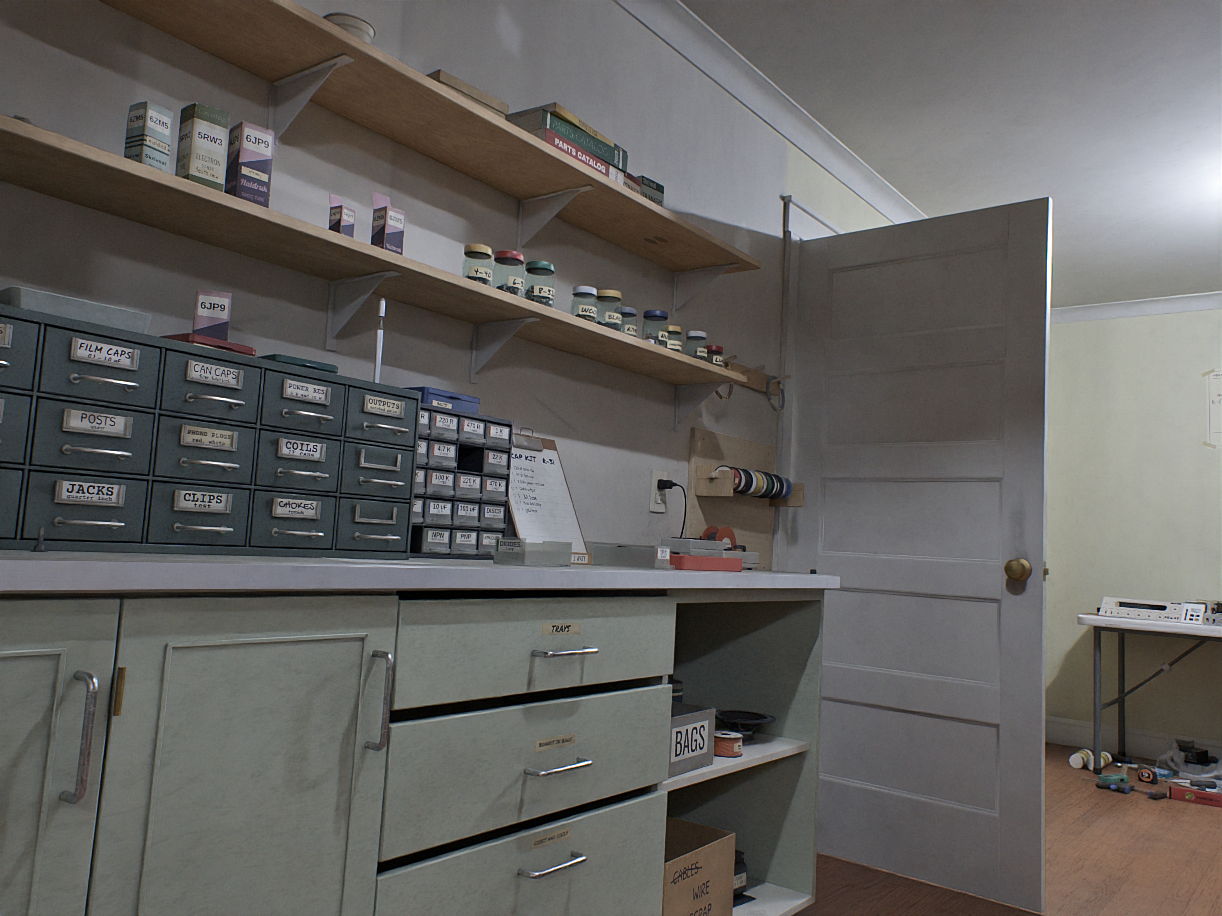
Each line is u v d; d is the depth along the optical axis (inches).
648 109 105.56
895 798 116.85
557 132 79.66
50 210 57.05
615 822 68.17
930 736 115.45
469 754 57.03
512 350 87.91
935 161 143.36
